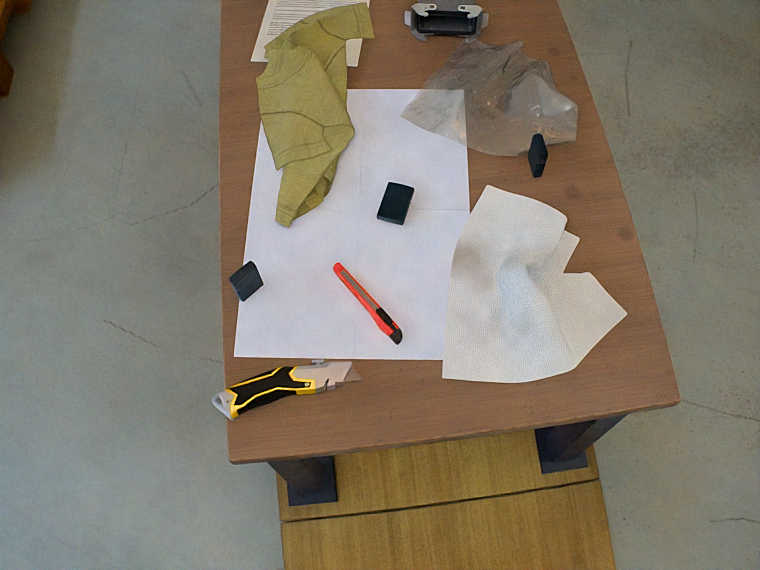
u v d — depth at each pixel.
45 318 1.570
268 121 1.029
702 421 1.435
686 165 1.693
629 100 1.777
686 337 1.513
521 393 0.860
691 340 1.510
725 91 1.790
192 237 1.643
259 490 1.407
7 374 1.516
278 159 0.992
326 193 0.974
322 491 1.286
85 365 1.522
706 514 1.355
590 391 0.858
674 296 1.553
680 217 1.634
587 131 1.013
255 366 0.882
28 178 1.731
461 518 1.274
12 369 1.521
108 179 1.718
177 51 1.883
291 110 1.020
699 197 1.655
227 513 1.389
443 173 0.987
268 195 0.980
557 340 0.855
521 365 0.867
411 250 0.940
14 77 1.880
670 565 1.318
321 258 0.939
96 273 1.613
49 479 1.418
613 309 0.899
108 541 1.366
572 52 1.075
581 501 1.278
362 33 1.095
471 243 0.941
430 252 0.939
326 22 1.097
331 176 0.973
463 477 1.304
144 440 1.452
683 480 1.387
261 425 0.852
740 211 1.638
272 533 1.372
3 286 1.607
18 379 1.511
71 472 1.425
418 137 1.013
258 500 1.399
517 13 1.111
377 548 1.256
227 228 0.961
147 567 1.345
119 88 1.838
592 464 1.305
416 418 0.851
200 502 1.399
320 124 1.012
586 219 0.954
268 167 0.999
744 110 1.764
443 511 1.280
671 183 1.672
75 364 1.523
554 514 1.270
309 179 0.974
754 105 1.771
